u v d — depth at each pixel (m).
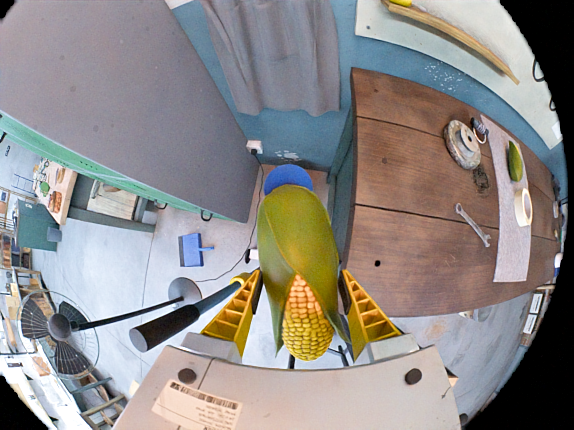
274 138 0.951
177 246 1.344
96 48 0.182
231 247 1.243
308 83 0.485
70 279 1.670
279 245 0.112
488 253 0.182
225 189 0.862
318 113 0.613
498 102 0.171
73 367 0.237
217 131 0.703
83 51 0.160
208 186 0.711
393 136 0.317
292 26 0.322
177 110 0.466
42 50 0.080
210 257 1.260
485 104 0.226
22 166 2.341
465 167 0.241
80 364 0.280
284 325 0.101
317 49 0.356
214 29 0.345
